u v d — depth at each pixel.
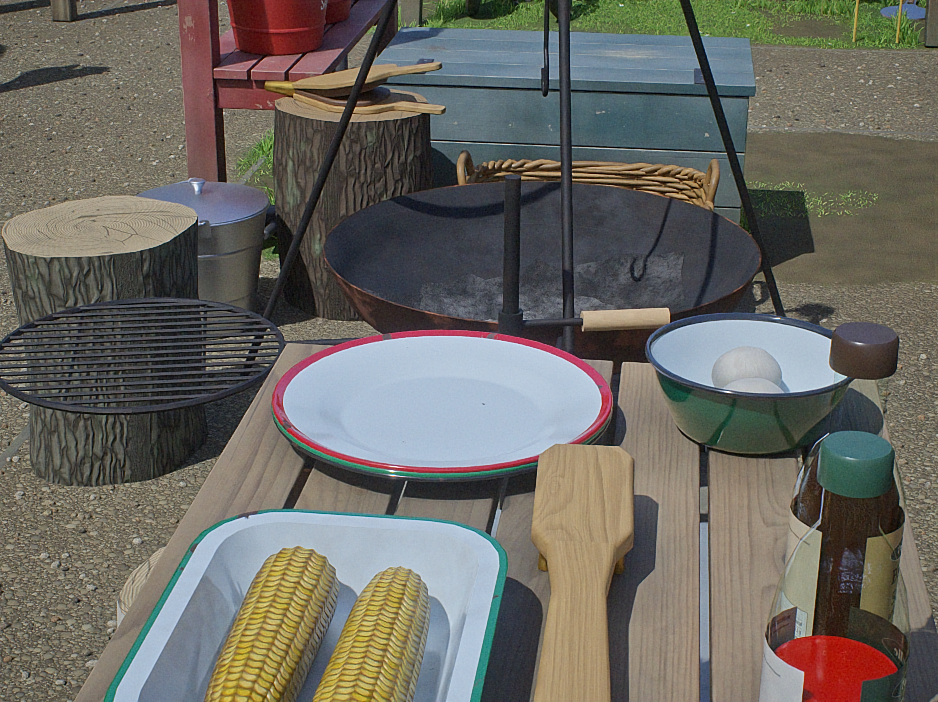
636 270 2.994
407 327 2.537
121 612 1.824
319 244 3.366
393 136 3.299
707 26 6.172
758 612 0.963
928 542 2.593
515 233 2.229
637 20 6.236
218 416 3.003
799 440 1.142
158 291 2.664
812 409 1.122
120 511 2.669
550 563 0.945
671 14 6.373
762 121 4.923
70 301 2.619
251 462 1.136
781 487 1.107
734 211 3.596
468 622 0.865
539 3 6.535
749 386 1.142
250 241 3.283
